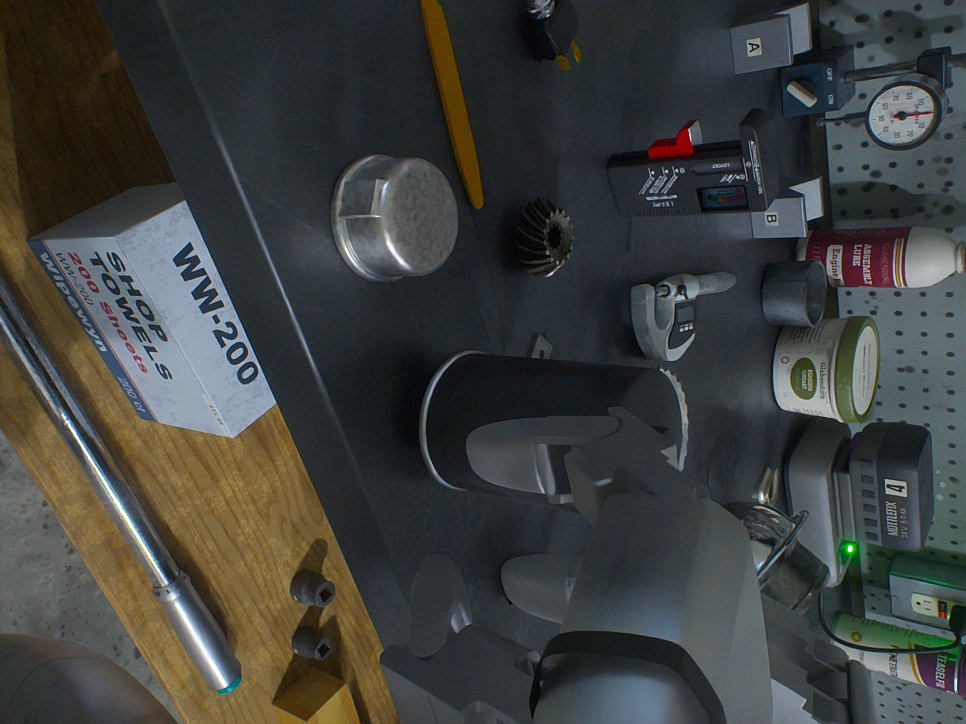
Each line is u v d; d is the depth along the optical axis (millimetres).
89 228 894
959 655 1065
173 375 936
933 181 861
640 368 380
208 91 333
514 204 500
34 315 959
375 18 400
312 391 397
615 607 184
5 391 942
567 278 554
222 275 390
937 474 1029
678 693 169
